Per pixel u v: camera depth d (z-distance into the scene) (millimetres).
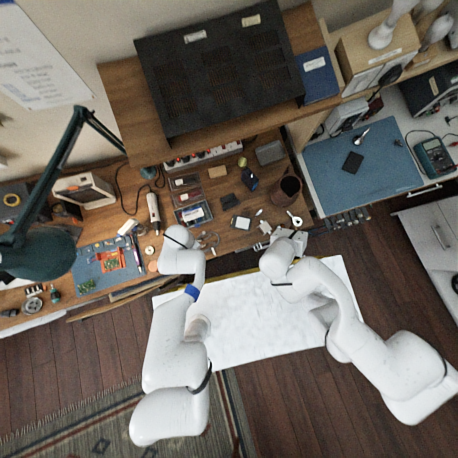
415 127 1224
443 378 523
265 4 702
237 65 678
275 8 701
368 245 1883
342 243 1883
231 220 1147
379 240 1890
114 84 734
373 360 533
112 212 1145
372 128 1220
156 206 1109
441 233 1563
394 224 1910
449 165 1158
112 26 669
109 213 1144
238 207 1157
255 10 699
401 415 595
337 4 832
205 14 707
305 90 726
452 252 1545
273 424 1700
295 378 1739
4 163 1005
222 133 719
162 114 655
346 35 765
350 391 1736
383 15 888
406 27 767
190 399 571
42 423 1694
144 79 738
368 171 1189
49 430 1684
